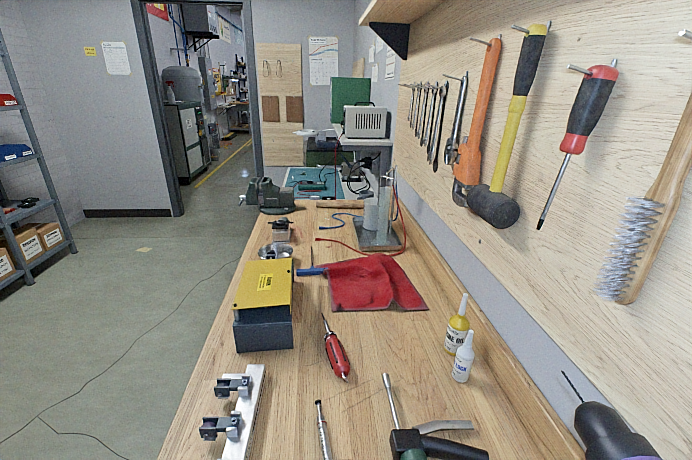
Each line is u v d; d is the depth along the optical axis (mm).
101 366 1683
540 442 488
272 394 575
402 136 1286
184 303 2193
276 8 2855
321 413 535
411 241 1163
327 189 2036
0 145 2290
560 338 453
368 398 573
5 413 1415
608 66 353
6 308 2078
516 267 556
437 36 900
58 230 2629
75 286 2332
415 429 489
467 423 517
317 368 632
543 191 486
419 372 628
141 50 2887
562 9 438
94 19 2765
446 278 853
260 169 3441
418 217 1153
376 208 1191
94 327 1949
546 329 482
